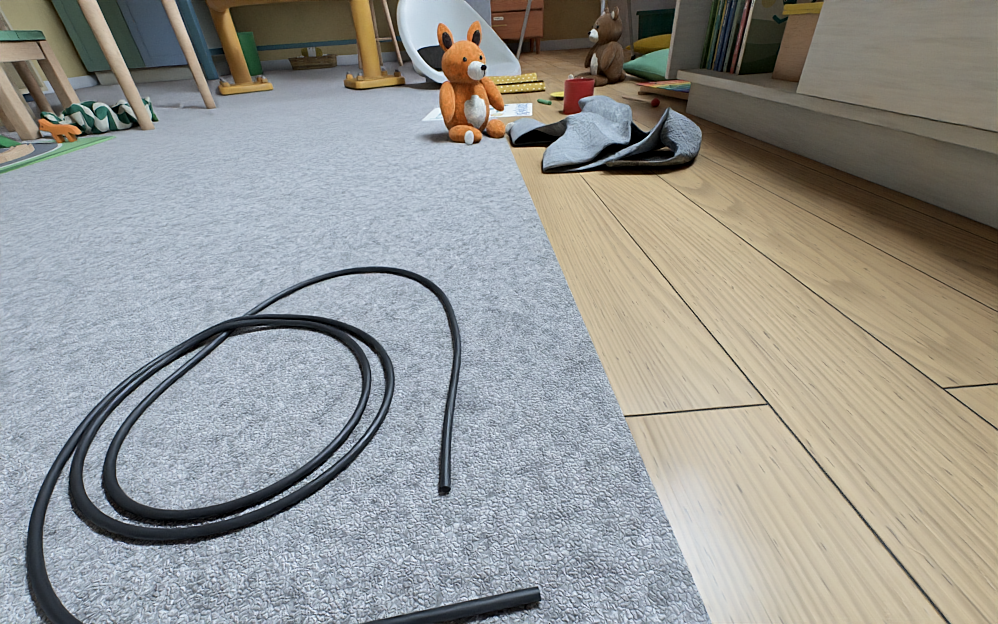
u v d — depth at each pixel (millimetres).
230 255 496
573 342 325
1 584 200
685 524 205
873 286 364
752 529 201
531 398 279
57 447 268
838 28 531
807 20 682
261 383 307
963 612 169
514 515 213
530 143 852
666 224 496
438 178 702
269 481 238
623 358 306
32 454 265
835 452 232
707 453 237
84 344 362
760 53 817
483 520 212
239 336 358
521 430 258
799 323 328
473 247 475
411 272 422
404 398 286
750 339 316
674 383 283
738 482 221
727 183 599
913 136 511
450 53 850
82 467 250
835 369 285
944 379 272
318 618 181
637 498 217
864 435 240
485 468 237
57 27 2965
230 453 256
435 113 1228
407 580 191
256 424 274
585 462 237
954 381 270
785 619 171
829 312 337
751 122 799
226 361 331
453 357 319
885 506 206
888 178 546
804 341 310
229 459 253
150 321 386
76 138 1183
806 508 208
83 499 229
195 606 187
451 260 452
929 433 239
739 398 269
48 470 254
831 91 549
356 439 259
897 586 178
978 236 427
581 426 258
